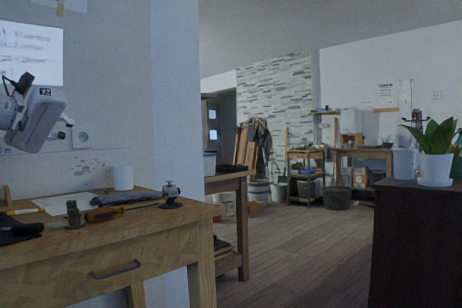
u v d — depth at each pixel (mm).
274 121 5511
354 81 4443
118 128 1184
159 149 1324
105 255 583
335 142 4688
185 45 1405
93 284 563
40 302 489
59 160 1022
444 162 1070
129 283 620
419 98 3748
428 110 3673
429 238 1070
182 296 1425
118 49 1168
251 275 2081
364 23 3584
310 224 3228
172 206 788
